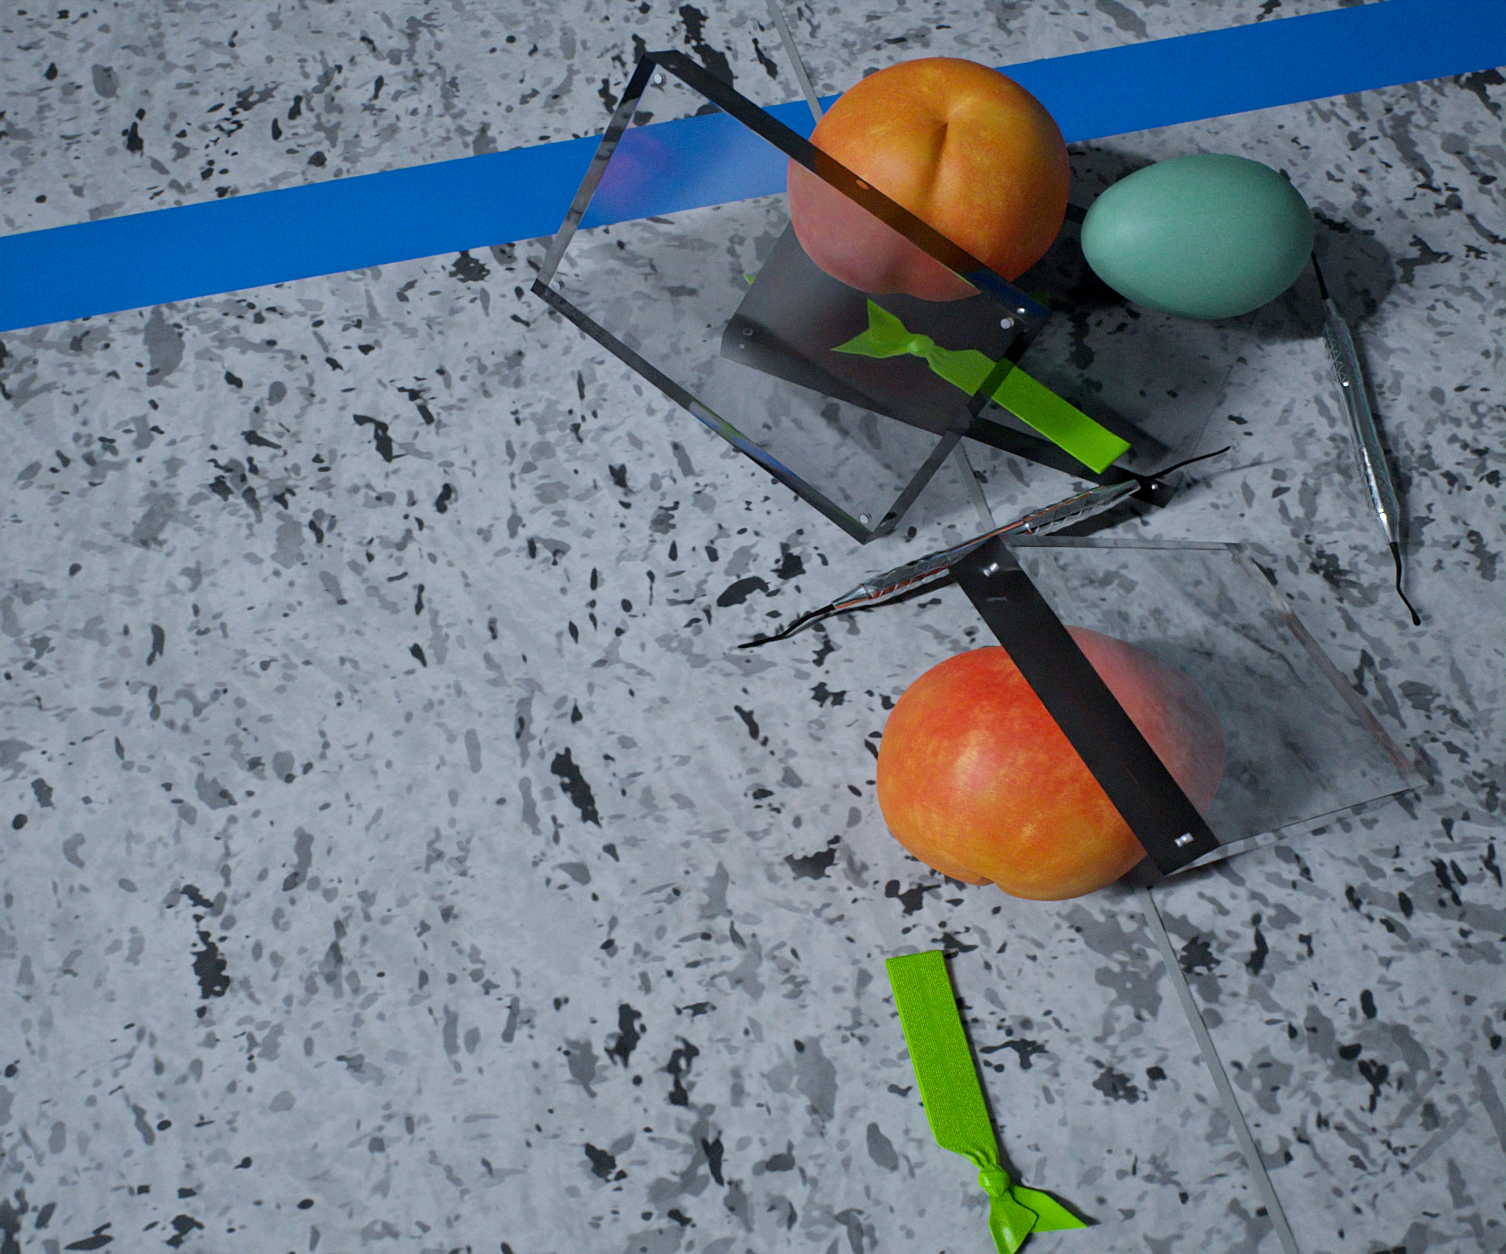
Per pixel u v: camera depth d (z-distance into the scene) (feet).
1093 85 2.155
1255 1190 1.616
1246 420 1.963
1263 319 2.021
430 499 1.884
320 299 1.985
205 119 2.085
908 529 1.890
